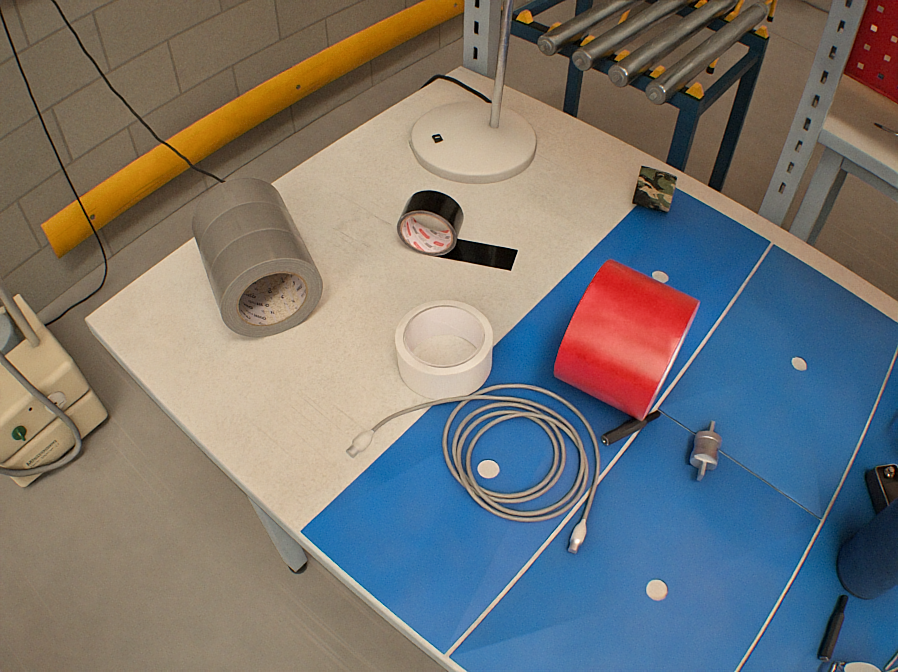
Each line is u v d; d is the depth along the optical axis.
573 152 1.000
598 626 0.591
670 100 1.396
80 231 1.907
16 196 1.719
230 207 0.763
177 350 0.786
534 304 0.824
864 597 0.578
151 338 0.797
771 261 0.866
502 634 0.590
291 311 0.788
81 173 1.865
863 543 0.564
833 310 0.815
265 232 0.739
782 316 0.809
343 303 0.827
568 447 0.706
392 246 0.883
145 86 1.877
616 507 0.664
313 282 0.765
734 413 0.726
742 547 0.631
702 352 0.777
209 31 1.940
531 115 1.057
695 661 0.565
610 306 0.650
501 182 0.957
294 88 2.284
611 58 1.434
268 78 2.243
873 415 0.718
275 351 0.785
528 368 0.766
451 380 0.714
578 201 0.934
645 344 0.634
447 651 0.584
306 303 0.784
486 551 0.640
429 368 0.712
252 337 0.797
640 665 0.566
